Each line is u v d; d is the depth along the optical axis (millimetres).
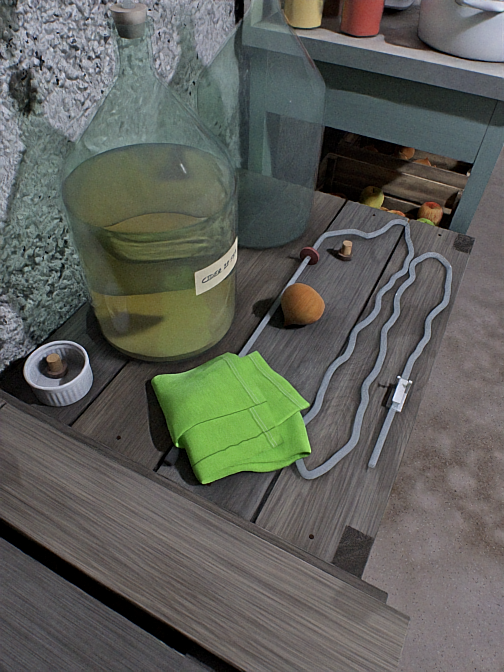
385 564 1099
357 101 979
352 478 638
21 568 438
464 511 1189
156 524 470
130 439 665
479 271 1821
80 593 426
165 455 656
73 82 672
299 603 427
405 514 1180
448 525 1164
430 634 1005
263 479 633
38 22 592
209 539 462
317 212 1052
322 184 1633
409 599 1051
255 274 907
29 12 576
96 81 708
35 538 456
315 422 694
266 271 914
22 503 479
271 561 450
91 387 721
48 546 452
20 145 632
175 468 639
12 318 722
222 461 619
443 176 1553
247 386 691
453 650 986
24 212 680
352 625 416
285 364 764
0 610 414
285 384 710
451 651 985
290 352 781
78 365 738
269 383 711
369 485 632
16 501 480
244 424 655
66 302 819
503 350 1555
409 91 922
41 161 673
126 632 407
